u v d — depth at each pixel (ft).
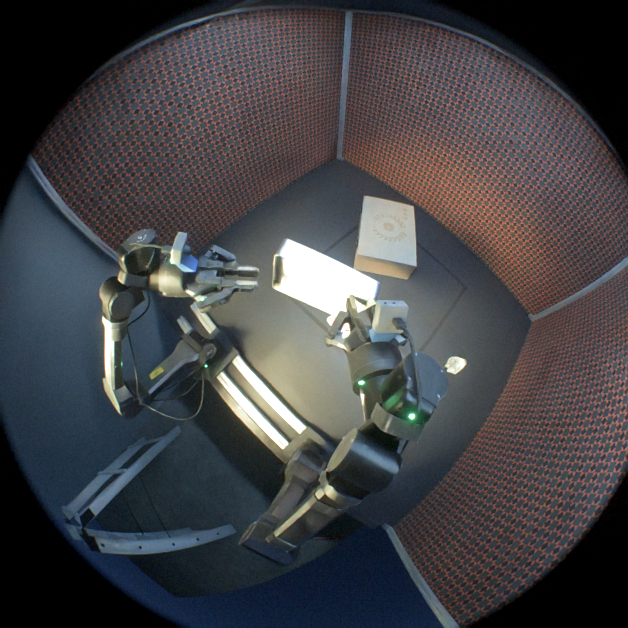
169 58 0.462
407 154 2.546
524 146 1.170
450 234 3.052
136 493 3.958
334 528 4.138
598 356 0.916
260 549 0.697
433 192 2.764
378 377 0.890
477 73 0.784
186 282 1.120
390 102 1.951
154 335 3.331
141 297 1.036
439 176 2.468
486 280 2.844
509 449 1.509
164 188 1.753
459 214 2.699
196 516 4.017
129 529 3.236
